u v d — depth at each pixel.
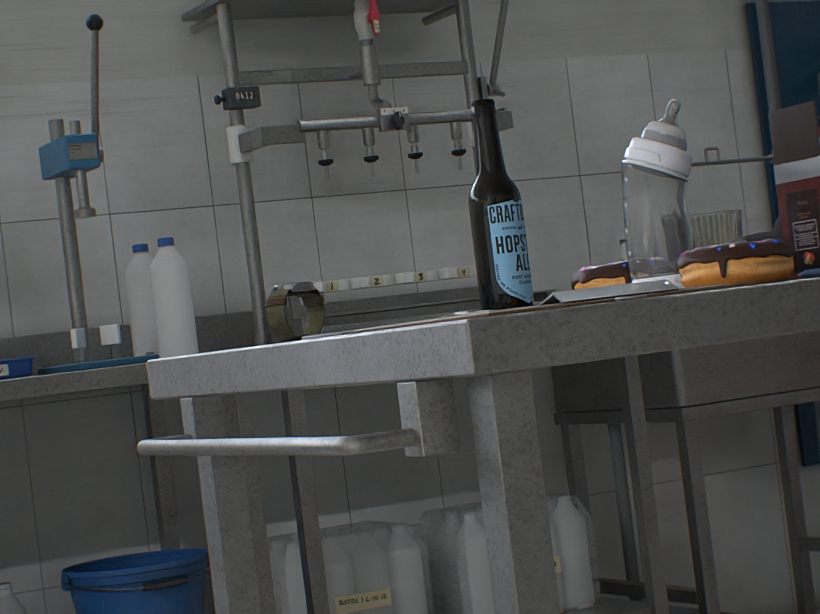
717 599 4.333
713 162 4.695
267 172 4.559
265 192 4.553
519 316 1.358
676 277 1.715
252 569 1.882
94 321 4.344
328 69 4.391
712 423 5.079
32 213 4.297
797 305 1.467
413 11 4.690
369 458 4.626
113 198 4.384
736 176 5.170
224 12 4.283
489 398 1.381
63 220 4.027
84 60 4.376
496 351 1.347
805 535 5.058
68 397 4.305
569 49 4.961
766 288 1.455
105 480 4.330
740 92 5.195
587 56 4.984
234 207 4.515
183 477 4.412
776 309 1.458
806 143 1.677
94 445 4.324
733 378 4.383
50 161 3.989
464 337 1.342
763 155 5.215
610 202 4.984
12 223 4.275
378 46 4.714
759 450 5.141
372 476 4.626
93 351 4.294
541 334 1.364
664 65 5.090
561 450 4.867
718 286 1.518
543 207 4.893
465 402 4.753
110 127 4.393
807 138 1.675
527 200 4.873
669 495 5.003
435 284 4.739
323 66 4.644
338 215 4.634
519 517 1.380
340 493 4.585
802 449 5.187
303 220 4.592
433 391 1.419
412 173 4.732
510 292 2.009
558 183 4.918
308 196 4.602
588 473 4.898
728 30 5.192
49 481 4.272
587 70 4.981
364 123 4.264
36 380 3.639
